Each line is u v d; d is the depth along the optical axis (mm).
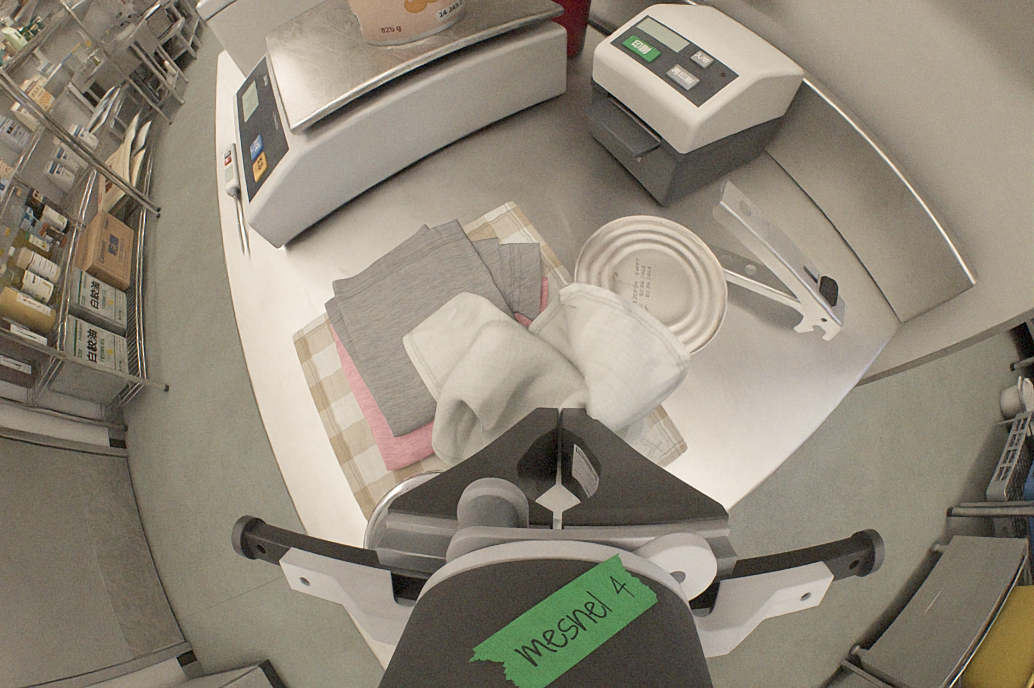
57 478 703
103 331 1000
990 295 149
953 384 878
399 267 285
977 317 169
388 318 271
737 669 751
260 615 921
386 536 82
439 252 286
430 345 252
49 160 938
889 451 871
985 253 142
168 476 1093
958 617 382
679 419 248
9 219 660
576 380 234
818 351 249
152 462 1117
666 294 170
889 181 194
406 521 85
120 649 572
